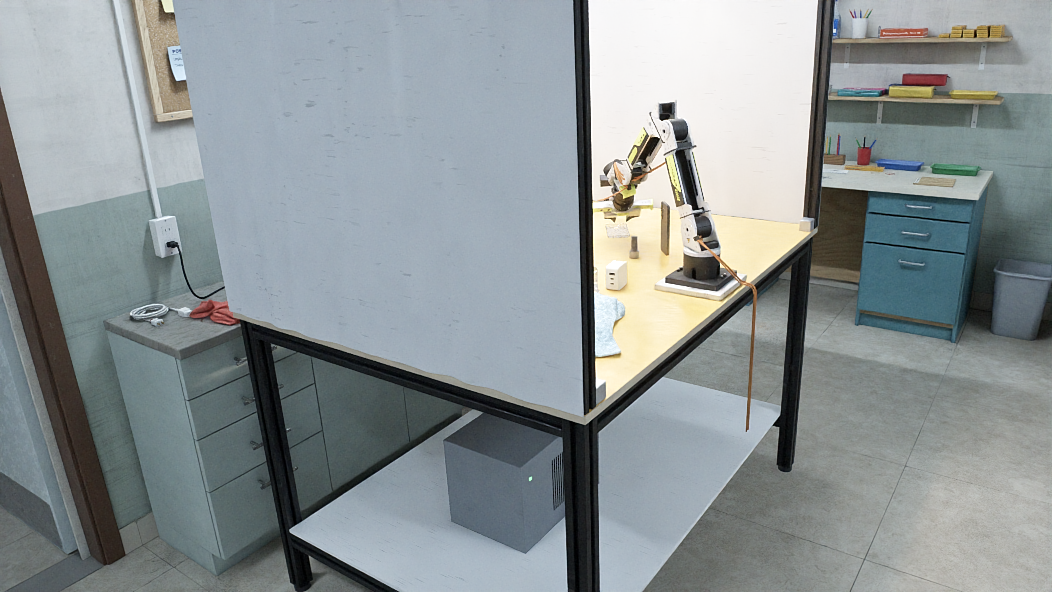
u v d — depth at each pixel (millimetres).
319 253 1682
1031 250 3842
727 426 2612
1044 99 3618
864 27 3887
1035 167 3725
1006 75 3682
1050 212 3743
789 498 2596
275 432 2094
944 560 2260
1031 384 3257
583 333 1323
